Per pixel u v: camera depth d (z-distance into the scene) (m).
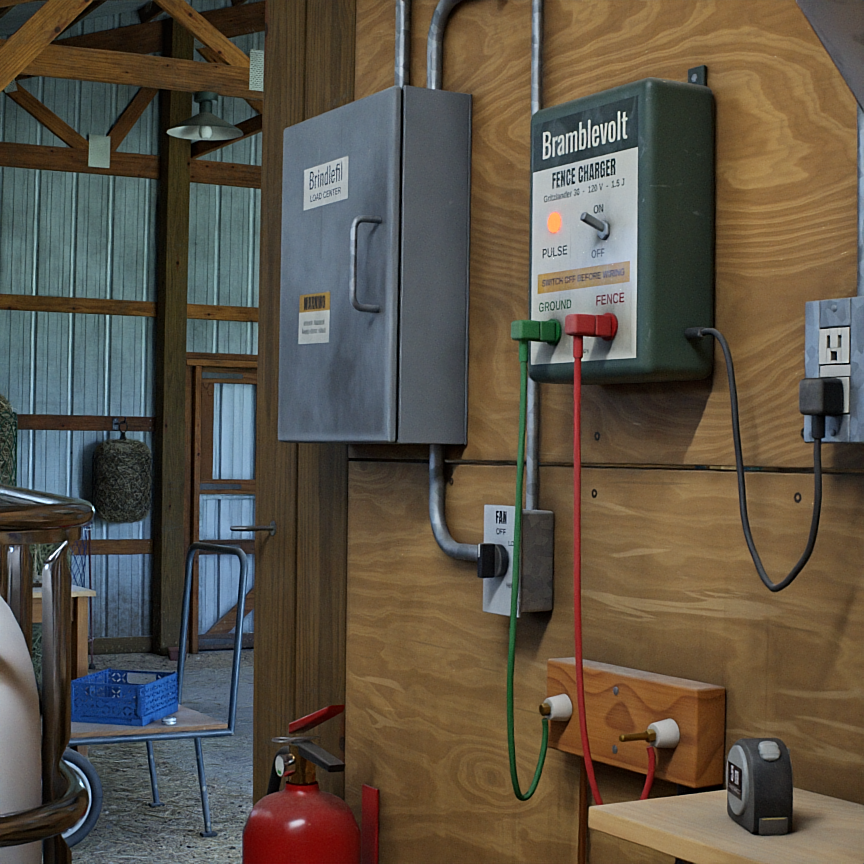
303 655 2.244
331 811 1.976
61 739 1.312
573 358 1.547
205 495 9.941
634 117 1.467
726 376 1.481
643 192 1.457
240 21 10.089
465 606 1.875
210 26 7.429
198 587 9.828
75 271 9.636
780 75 1.420
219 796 5.800
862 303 1.264
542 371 1.594
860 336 1.266
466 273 1.872
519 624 1.776
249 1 10.160
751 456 1.450
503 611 1.712
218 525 9.987
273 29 2.367
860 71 0.425
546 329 1.560
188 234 9.786
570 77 1.703
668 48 1.559
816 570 1.376
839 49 0.424
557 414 1.717
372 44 2.095
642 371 1.459
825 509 1.367
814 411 1.272
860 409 1.265
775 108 1.425
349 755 2.123
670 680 1.508
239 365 9.952
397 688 2.012
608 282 1.499
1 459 4.954
